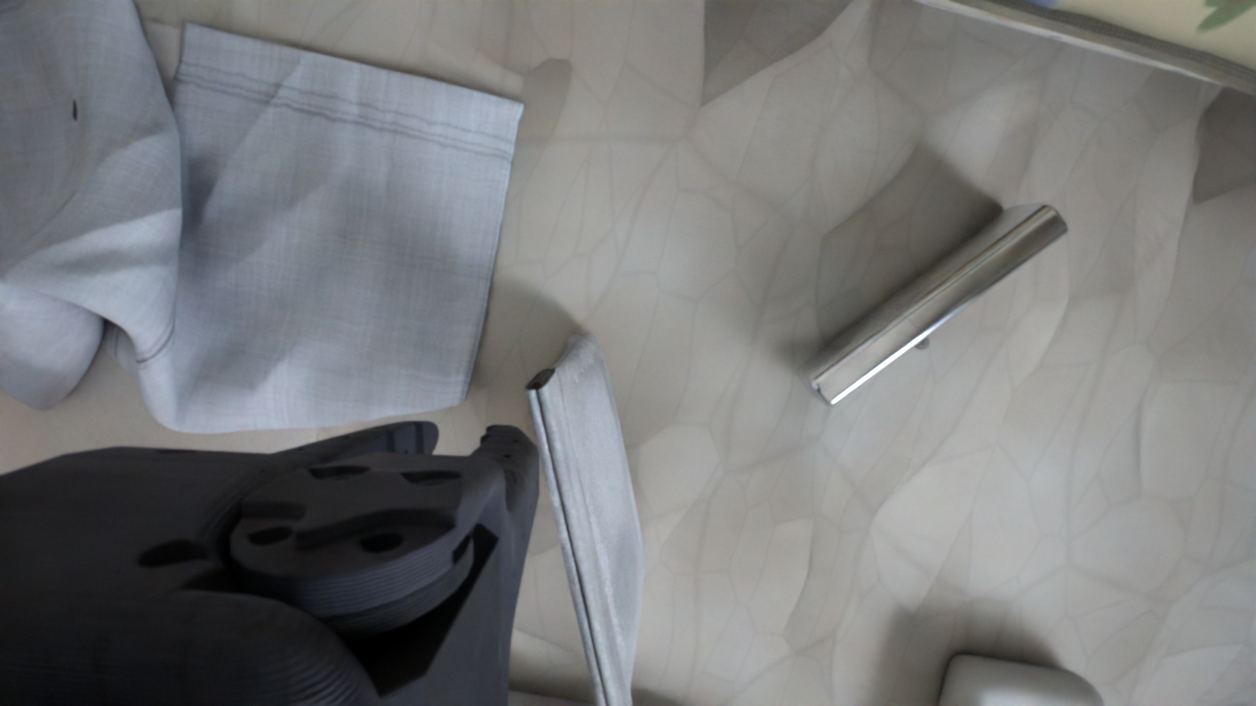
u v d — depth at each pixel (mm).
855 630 226
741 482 219
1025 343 203
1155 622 215
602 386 185
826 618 226
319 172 209
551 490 128
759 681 232
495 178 206
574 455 142
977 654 223
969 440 210
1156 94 187
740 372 213
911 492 215
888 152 197
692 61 197
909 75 192
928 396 209
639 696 238
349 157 207
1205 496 206
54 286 162
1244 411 200
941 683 226
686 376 214
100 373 232
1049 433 207
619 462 189
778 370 211
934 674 226
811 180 200
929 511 216
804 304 207
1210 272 194
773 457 217
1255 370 198
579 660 237
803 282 206
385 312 212
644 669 235
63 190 202
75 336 199
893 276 203
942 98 192
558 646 237
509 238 211
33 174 217
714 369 213
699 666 233
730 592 227
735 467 219
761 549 223
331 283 212
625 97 200
